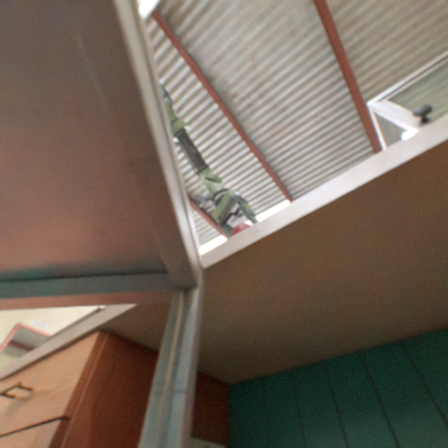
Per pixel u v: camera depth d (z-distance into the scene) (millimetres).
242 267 431
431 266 428
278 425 654
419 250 402
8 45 204
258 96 2178
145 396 575
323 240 388
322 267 431
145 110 201
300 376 696
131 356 594
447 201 339
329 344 627
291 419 644
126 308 524
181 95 2192
